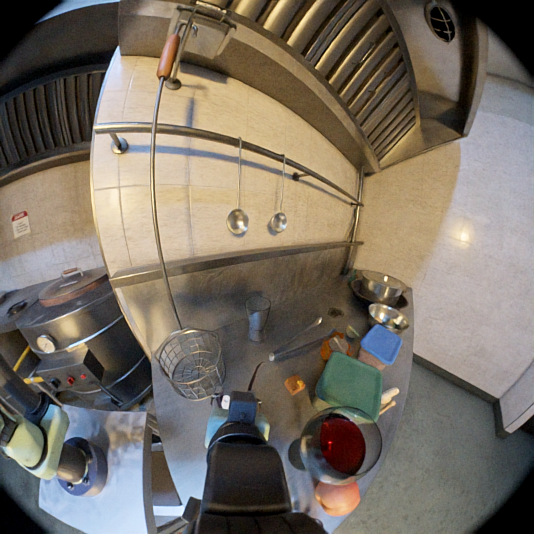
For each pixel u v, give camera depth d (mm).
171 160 292
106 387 405
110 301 480
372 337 383
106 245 262
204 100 255
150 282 336
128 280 260
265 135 416
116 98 121
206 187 380
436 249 715
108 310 466
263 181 488
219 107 288
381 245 1131
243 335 515
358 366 280
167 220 348
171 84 176
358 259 1363
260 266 569
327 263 944
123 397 482
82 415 144
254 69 216
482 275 393
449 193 516
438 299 736
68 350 271
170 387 290
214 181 387
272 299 688
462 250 526
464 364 457
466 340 486
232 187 429
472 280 472
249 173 444
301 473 130
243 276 534
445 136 307
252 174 452
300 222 691
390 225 1017
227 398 220
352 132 484
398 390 241
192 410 247
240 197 460
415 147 530
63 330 264
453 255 598
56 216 457
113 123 120
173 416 221
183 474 111
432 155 516
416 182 716
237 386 325
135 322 333
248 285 564
